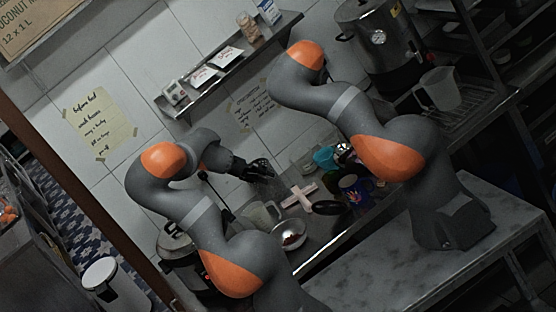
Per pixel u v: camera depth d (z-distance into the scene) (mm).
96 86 2781
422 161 2048
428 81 2692
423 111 2752
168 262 2699
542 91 3020
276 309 2181
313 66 2206
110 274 4184
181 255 2624
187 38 2807
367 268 2340
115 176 2922
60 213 6448
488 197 2240
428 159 2066
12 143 8400
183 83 2848
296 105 2228
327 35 2947
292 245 2589
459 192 2129
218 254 2119
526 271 2909
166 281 3028
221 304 2676
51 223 5914
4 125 7979
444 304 2833
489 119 2540
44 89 2734
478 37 2655
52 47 2699
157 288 3142
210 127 2954
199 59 2846
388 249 2345
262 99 2968
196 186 3026
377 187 2616
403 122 2072
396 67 2703
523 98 2848
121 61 2772
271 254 2117
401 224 2395
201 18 2794
